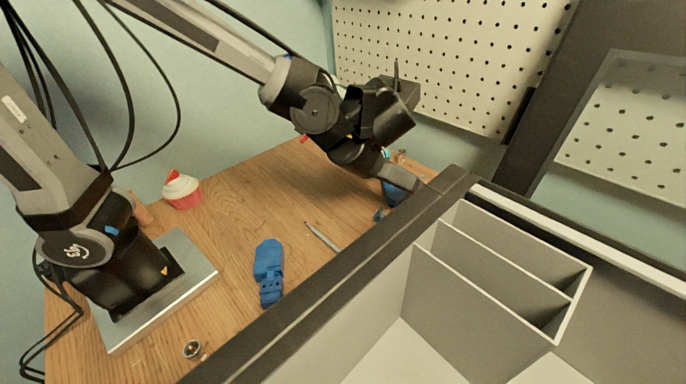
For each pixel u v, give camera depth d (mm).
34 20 367
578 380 272
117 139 490
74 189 272
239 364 145
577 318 249
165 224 502
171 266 404
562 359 287
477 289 195
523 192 379
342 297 171
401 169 381
